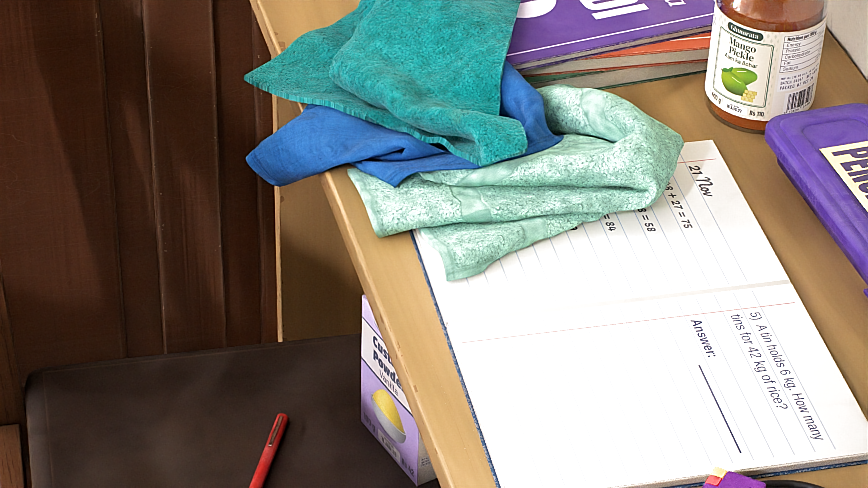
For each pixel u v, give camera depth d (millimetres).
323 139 1538
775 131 1529
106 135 1970
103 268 2057
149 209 2035
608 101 1513
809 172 1491
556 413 1334
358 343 1857
